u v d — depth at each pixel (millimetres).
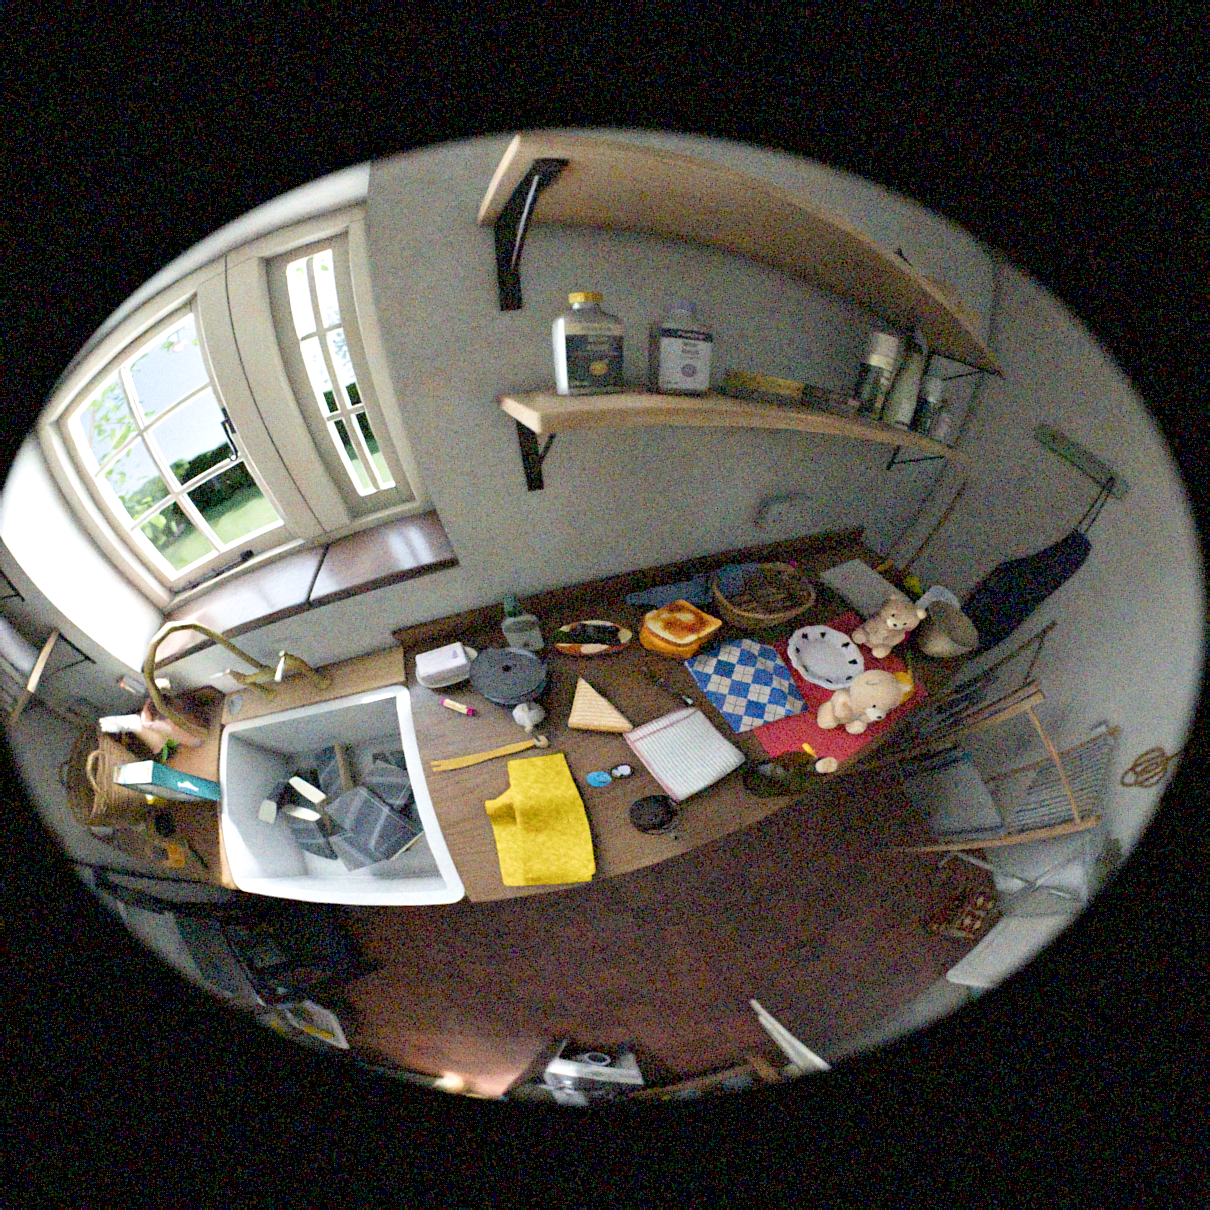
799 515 700
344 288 188
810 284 203
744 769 470
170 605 473
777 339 319
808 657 611
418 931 651
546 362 308
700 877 899
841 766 449
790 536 823
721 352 338
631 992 457
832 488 697
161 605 451
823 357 354
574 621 707
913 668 577
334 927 487
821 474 640
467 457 396
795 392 278
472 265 150
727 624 692
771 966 479
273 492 461
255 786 467
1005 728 702
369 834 419
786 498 667
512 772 459
